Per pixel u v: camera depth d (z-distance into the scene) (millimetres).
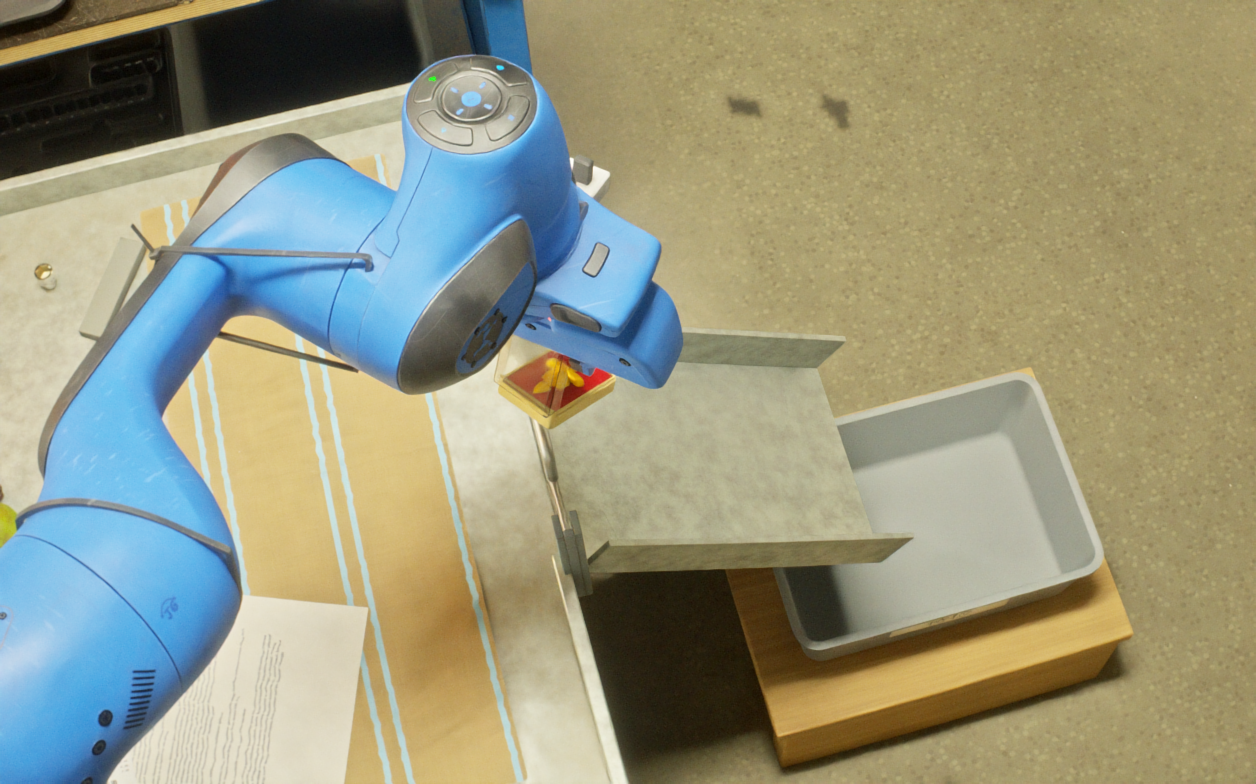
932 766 1981
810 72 2470
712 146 2407
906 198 2368
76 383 866
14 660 732
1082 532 1858
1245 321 2276
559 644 1422
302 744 1372
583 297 1052
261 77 2258
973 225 2347
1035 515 1966
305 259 942
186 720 1380
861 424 1917
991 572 1932
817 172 2387
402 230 934
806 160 2397
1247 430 2197
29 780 725
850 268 2313
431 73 954
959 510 1970
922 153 2404
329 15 2203
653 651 2051
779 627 1903
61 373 1539
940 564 1937
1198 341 2261
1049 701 2020
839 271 2311
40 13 1547
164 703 786
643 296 1073
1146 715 2010
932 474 1992
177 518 801
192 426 1515
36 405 1523
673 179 2380
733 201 2364
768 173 2386
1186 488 2157
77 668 743
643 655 2049
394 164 1654
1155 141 2418
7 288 1583
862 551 1598
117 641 758
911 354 2251
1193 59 2489
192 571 793
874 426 1929
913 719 1948
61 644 743
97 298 1564
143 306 907
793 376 1716
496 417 1524
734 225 2345
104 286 1570
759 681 1882
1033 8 2531
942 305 2287
